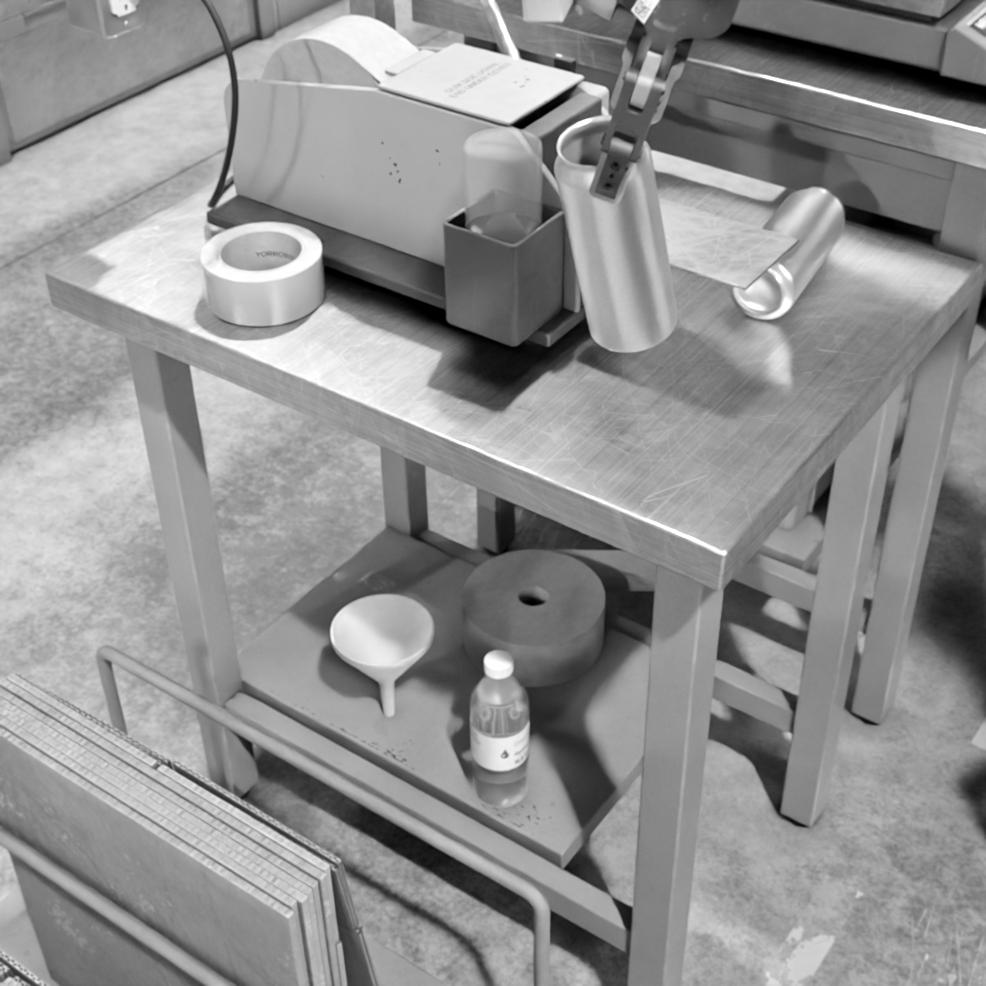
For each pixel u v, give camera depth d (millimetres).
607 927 1620
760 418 1282
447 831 1712
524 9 918
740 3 1664
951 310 1443
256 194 1547
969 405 2676
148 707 2127
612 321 1082
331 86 1408
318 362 1359
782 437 1260
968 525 2415
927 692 2128
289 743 1822
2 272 3093
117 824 1336
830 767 1895
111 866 1397
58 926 1572
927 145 1529
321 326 1407
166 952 1382
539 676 1860
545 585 1913
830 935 1815
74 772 1355
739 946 1805
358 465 2563
